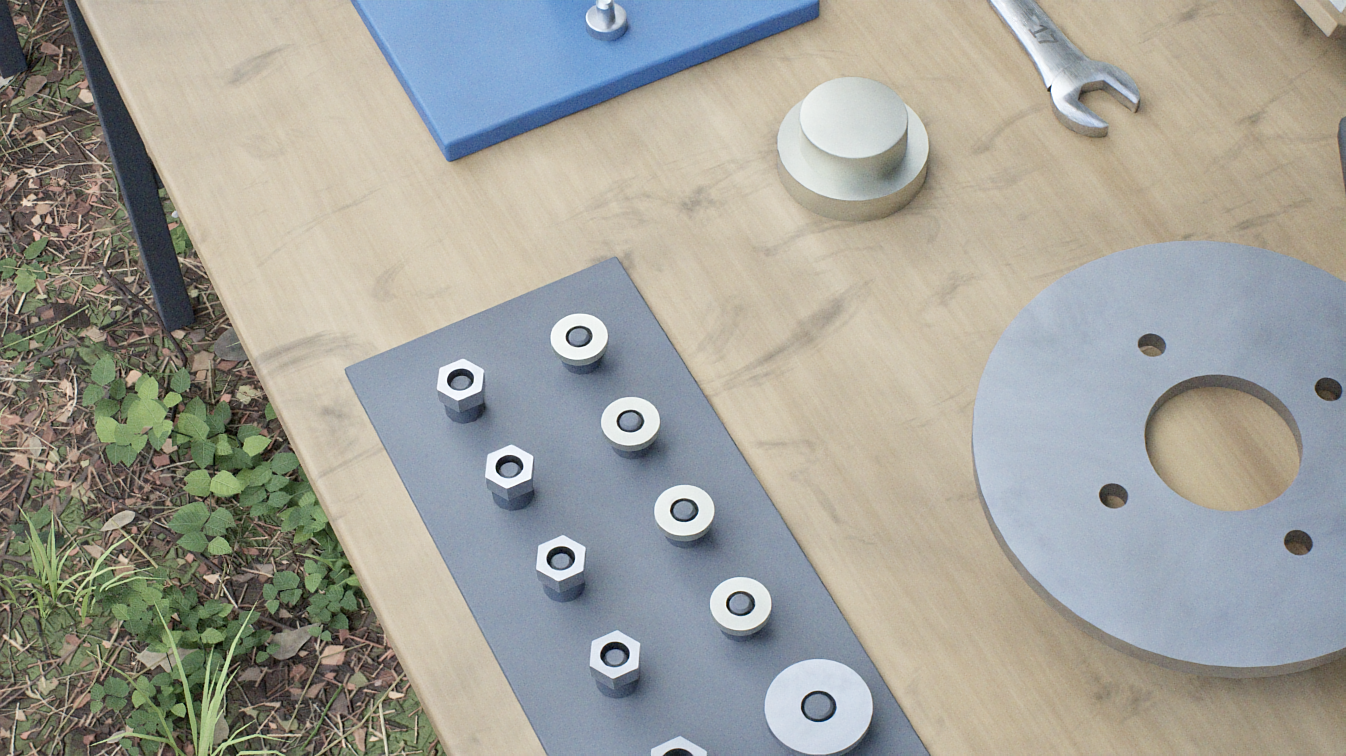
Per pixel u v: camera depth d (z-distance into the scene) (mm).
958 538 898
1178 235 974
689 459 926
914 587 888
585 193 1014
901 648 873
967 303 963
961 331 955
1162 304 907
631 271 988
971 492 910
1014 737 846
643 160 1022
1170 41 1039
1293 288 906
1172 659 817
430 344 969
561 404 946
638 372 952
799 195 997
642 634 882
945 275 972
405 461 937
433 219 1013
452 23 1064
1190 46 1036
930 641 873
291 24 1089
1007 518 857
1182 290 910
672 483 920
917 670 867
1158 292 911
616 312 971
